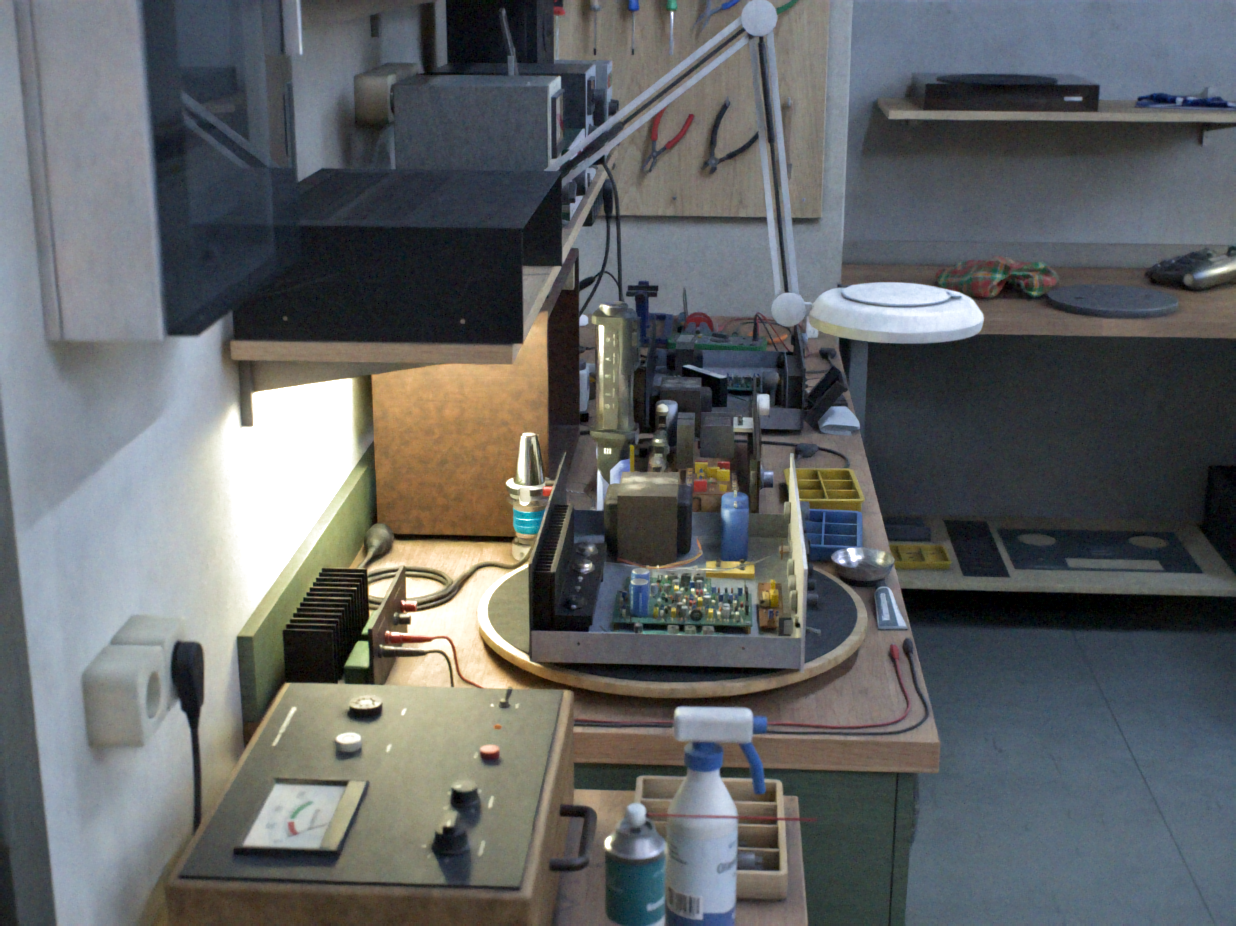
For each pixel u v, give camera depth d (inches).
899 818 73.81
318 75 85.23
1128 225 173.58
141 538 60.44
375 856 56.91
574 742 73.20
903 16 168.87
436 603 86.33
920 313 82.73
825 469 105.35
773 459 110.65
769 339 141.11
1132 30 168.03
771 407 120.46
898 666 78.99
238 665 73.09
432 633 83.11
